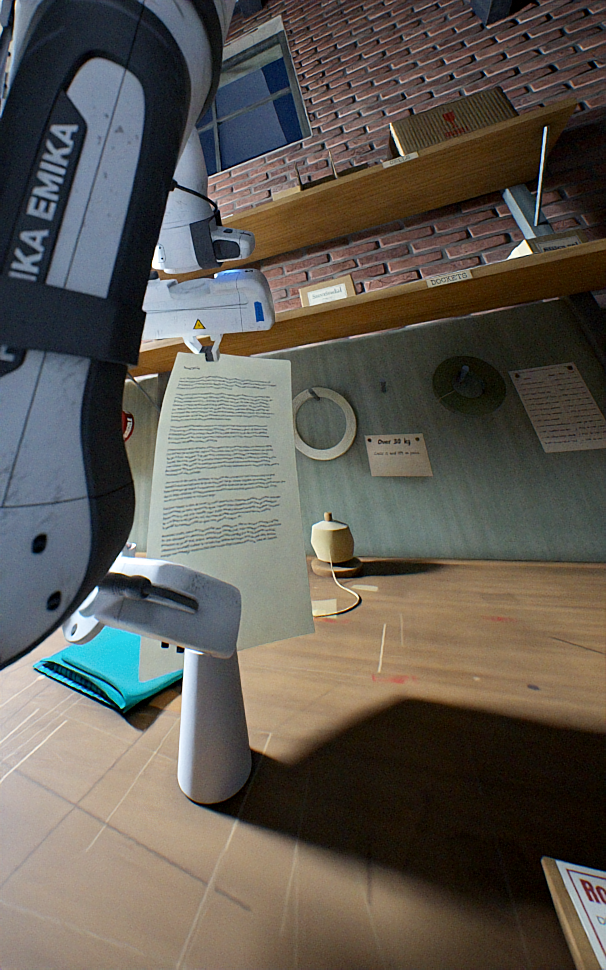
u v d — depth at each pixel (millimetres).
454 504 705
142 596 192
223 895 195
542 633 412
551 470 665
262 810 239
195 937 179
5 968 175
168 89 126
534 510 654
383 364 859
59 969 173
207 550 380
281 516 425
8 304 97
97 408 115
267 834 224
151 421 1072
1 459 100
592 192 851
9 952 180
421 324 899
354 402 854
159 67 124
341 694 342
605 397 672
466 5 1226
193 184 354
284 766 270
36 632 106
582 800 228
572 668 349
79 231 111
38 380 106
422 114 808
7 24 174
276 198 1013
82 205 112
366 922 179
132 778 272
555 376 714
